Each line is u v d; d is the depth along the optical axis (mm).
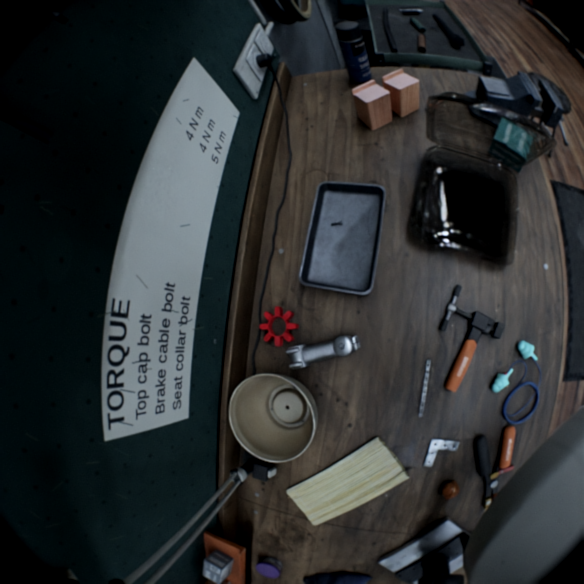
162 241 336
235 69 406
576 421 64
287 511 488
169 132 310
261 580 463
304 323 544
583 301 928
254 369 559
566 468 50
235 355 525
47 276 180
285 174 614
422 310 473
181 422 378
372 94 470
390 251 509
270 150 600
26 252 154
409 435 442
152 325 328
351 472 457
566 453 56
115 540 196
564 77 920
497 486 344
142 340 311
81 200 208
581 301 934
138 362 303
